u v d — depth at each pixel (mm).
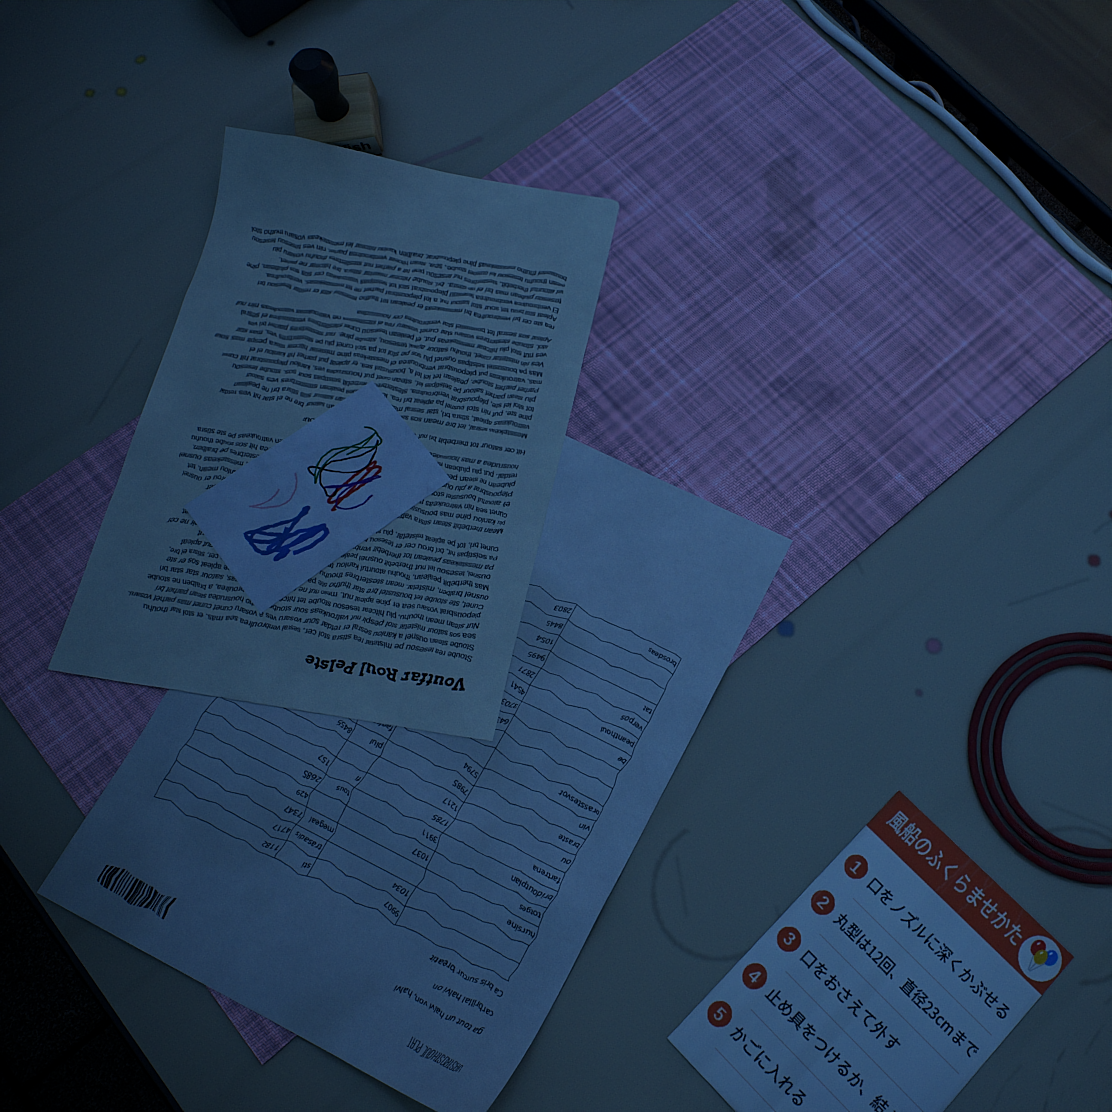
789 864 544
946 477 605
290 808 544
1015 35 695
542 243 642
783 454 607
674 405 614
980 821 552
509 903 532
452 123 667
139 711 558
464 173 657
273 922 529
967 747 563
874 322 632
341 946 527
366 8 690
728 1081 514
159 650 566
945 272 642
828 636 578
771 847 546
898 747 562
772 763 558
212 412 606
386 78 675
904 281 640
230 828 542
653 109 671
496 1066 508
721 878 541
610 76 679
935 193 658
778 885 541
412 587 578
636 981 527
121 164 653
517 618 574
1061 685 573
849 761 560
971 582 589
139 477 594
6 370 613
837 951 532
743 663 573
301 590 577
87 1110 1138
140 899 531
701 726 563
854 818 551
